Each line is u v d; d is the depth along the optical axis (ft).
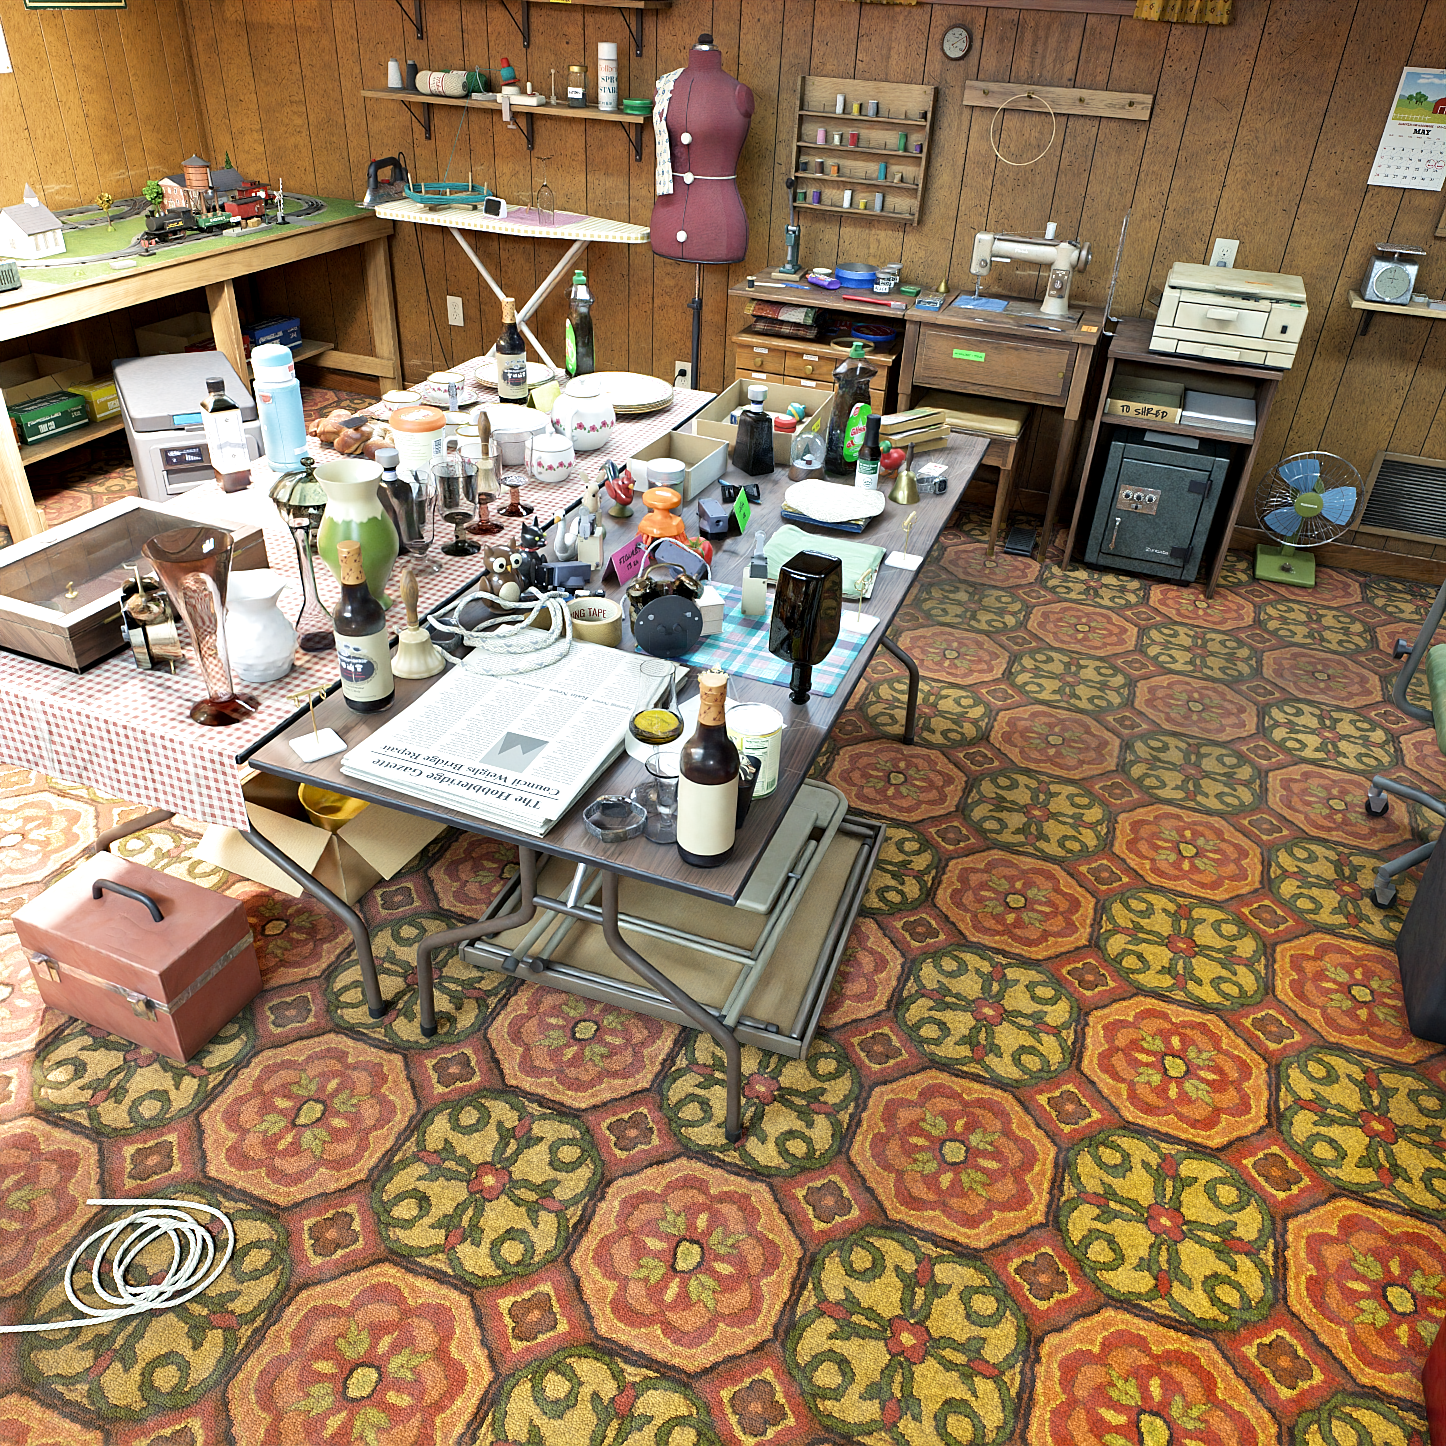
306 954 7.417
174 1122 6.314
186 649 5.782
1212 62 11.429
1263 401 11.552
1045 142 12.275
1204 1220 6.112
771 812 4.887
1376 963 7.824
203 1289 5.538
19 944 7.370
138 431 11.273
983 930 7.911
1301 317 10.841
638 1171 6.196
